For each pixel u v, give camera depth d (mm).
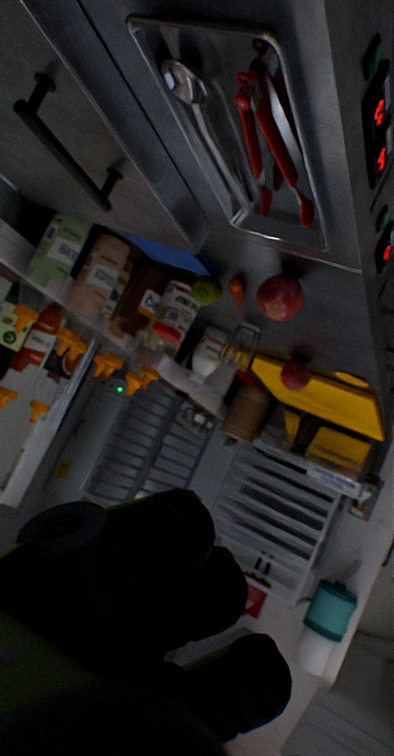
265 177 711
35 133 631
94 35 589
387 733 3233
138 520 93
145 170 736
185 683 105
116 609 94
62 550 87
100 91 622
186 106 629
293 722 3476
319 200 671
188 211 858
